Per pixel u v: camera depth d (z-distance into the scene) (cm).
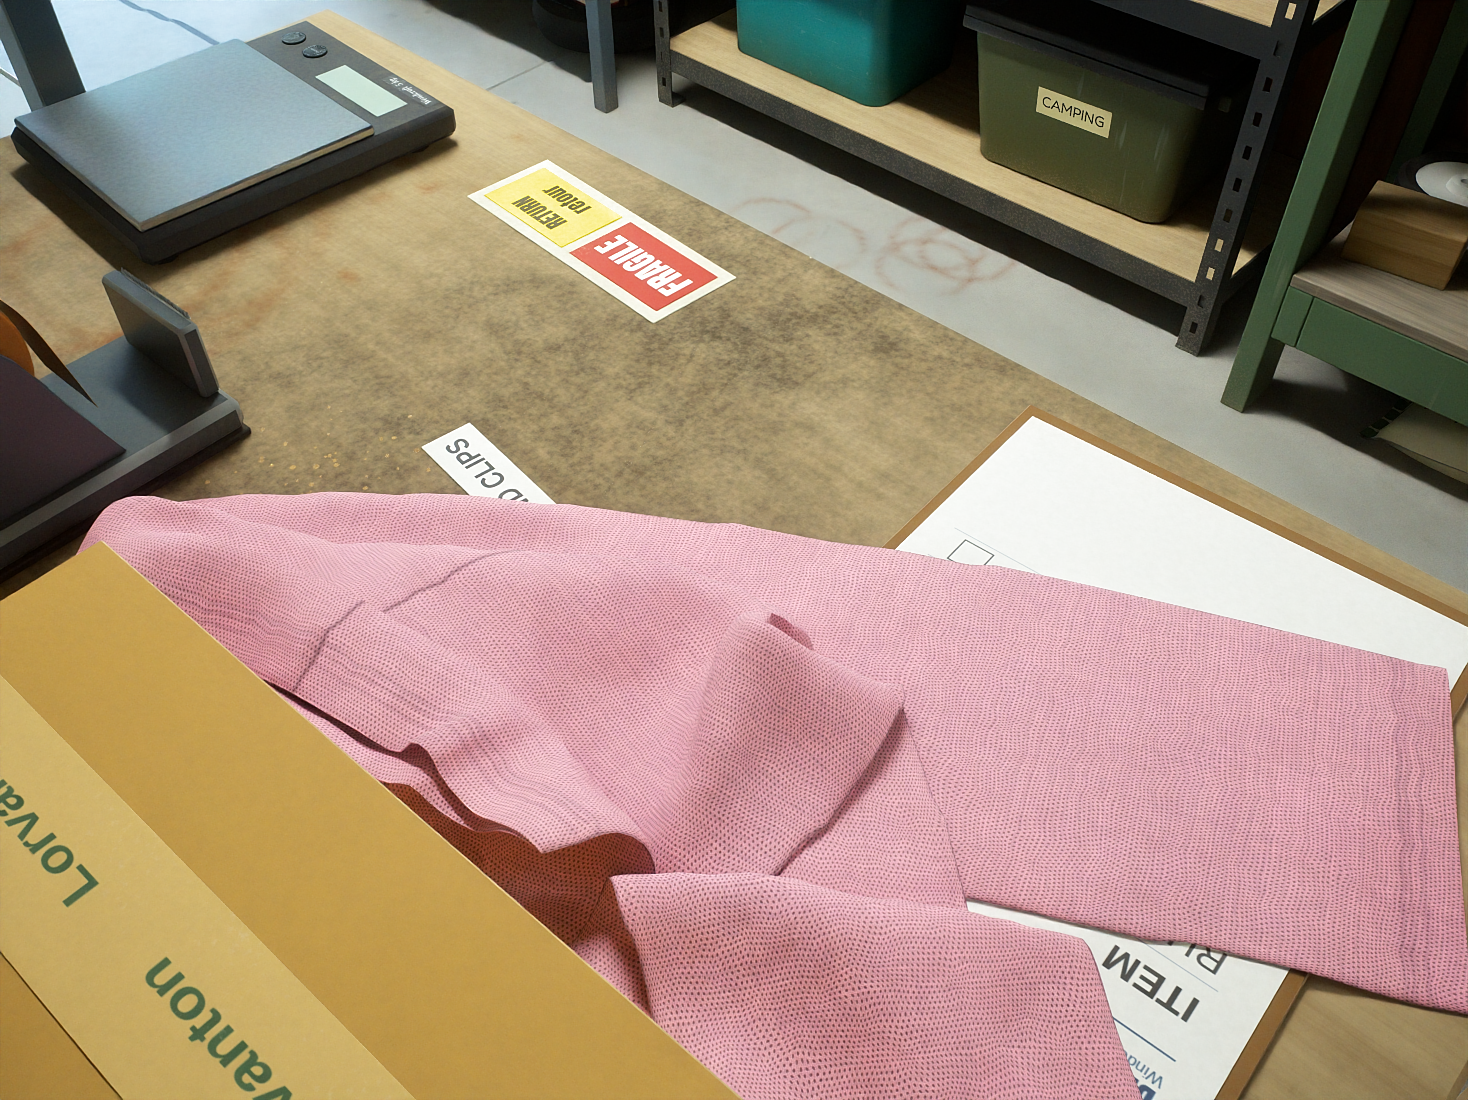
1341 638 54.7
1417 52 204.1
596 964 43.7
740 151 250.5
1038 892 46.6
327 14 95.1
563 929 45.2
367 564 55.0
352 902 36.9
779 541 58.8
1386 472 189.5
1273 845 47.8
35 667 42.7
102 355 64.8
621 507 60.6
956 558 57.8
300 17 289.6
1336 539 59.1
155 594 44.8
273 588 52.8
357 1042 34.1
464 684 50.3
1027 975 43.4
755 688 47.5
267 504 60.1
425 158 81.5
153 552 53.4
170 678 42.3
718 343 68.8
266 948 35.9
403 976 35.4
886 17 225.1
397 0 295.2
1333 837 48.0
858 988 41.8
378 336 69.3
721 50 252.9
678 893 43.3
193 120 78.8
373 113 80.5
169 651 43.1
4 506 56.6
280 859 37.9
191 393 62.8
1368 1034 43.6
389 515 59.3
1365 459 191.4
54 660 42.9
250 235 75.8
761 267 73.5
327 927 36.4
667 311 70.6
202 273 73.3
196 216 73.2
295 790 39.4
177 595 53.0
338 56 85.6
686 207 77.7
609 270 73.2
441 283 72.6
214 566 53.5
